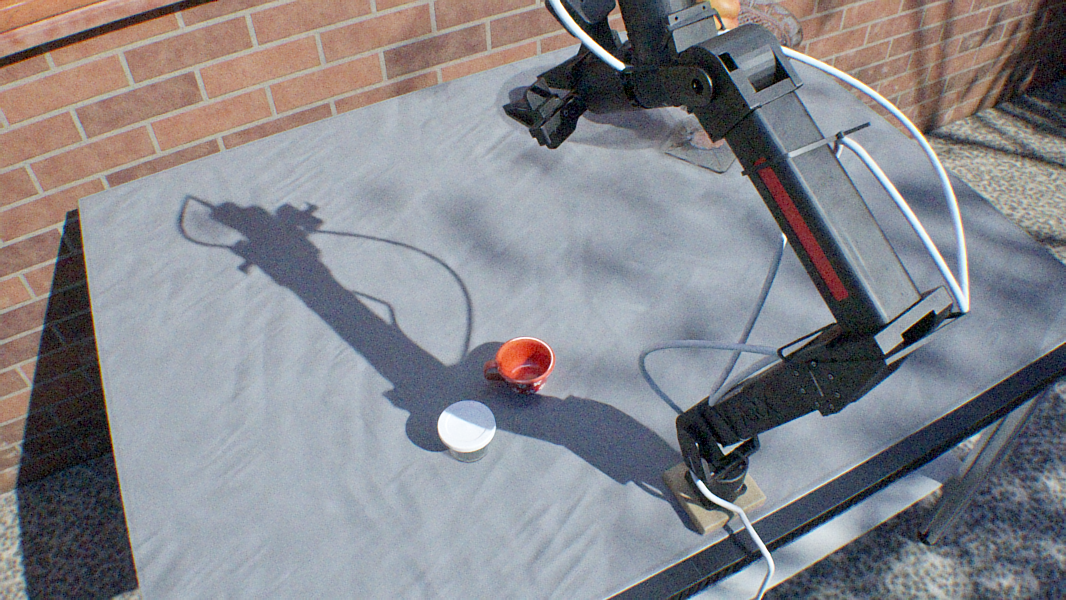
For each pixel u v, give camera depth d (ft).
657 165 4.623
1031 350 3.640
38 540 5.767
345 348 3.785
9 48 3.968
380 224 4.354
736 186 4.483
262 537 3.139
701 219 4.310
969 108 8.931
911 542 5.602
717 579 3.092
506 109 2.670
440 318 3.894
